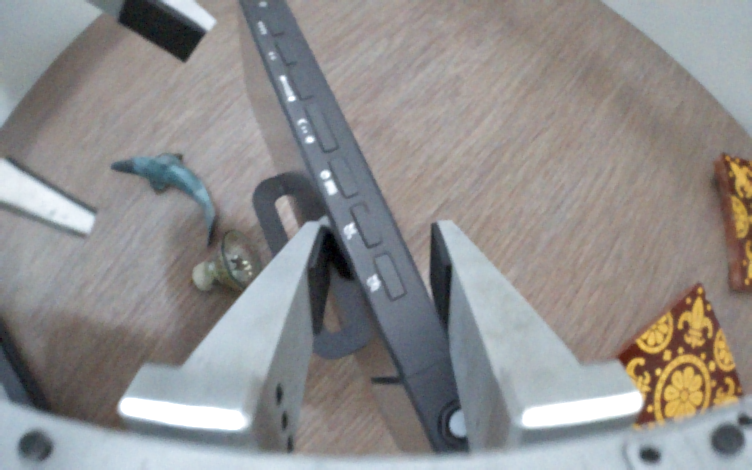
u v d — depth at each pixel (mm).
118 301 348
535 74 402
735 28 302
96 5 104
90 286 351
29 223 366
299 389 97
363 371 175
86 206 91
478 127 386
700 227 366
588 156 381
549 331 80
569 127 388
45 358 333
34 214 83
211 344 76
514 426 55
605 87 401
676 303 326
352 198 124
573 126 388
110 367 334
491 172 375
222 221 365
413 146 380
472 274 104
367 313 121
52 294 348
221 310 347
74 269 354
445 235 129
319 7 422
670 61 417
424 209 367
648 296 350
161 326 343
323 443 323
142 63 409
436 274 130
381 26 414
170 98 396
